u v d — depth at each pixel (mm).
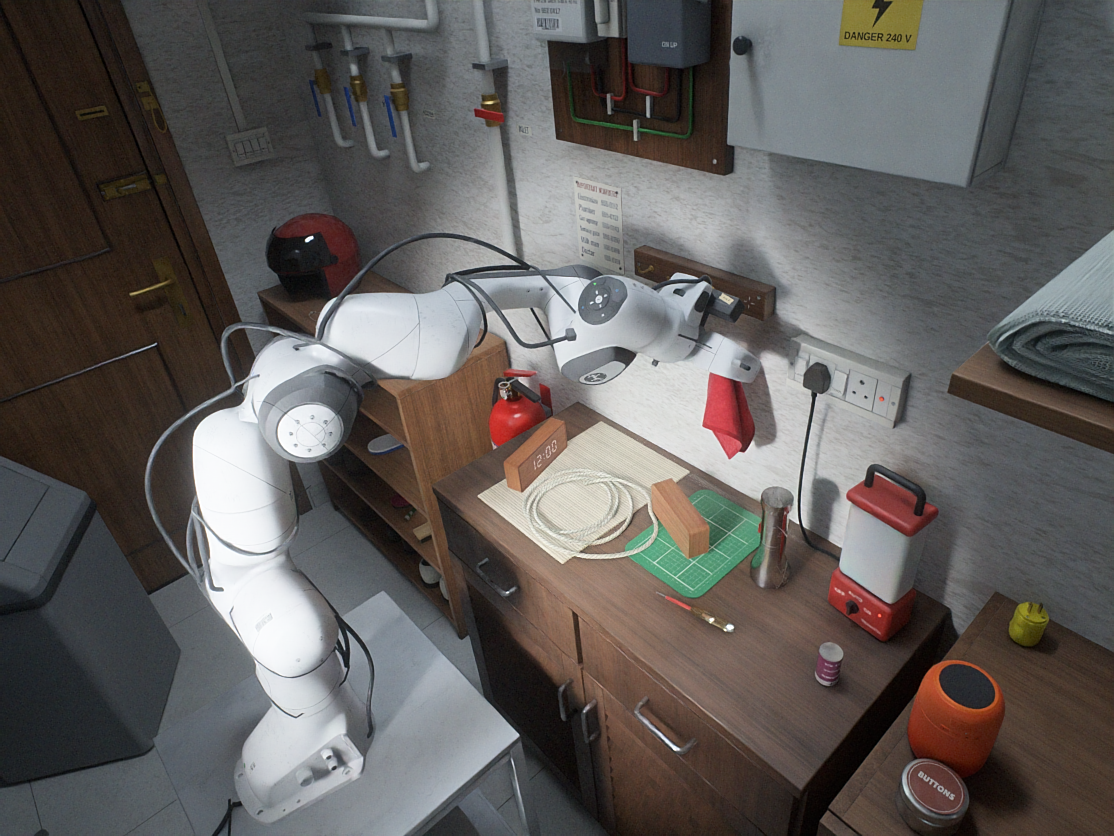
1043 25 752
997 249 880
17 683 1719
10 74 1717
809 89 871
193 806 1124
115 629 1876
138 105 1900
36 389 1992
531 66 1360
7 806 1862
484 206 1685
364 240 2280
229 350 2308
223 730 1229
